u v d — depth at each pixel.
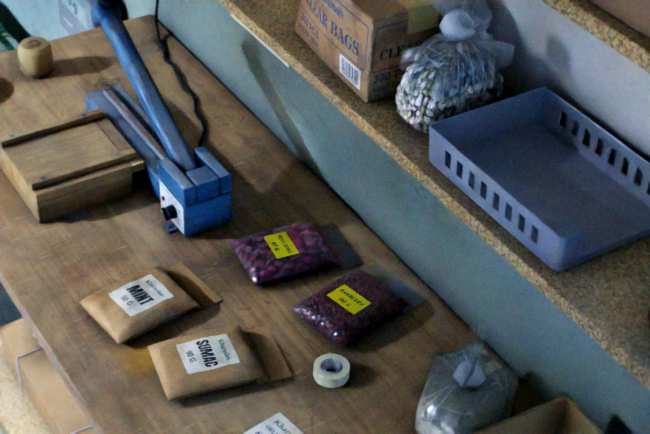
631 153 1.556
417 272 2.155
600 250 1.473
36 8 3.573
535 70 1.705
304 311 2.033
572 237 1.423
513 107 1.651
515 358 1.971
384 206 2.184
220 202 2.194
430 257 2.102
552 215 1.532
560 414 1.787
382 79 1.710
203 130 2.460
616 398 1.774
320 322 2.012
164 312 2.018
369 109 1.708
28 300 2.069
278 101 2.414
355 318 2.012
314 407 1.905
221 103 2.547
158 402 1.902
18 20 3.767
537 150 1.639
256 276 2.098
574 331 1.813
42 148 2.300
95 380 1.933
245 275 2.137
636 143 1.574
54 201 2.217
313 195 2.318
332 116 2.245
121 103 2.423
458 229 1.999
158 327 2.030
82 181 2.227
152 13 2.828
